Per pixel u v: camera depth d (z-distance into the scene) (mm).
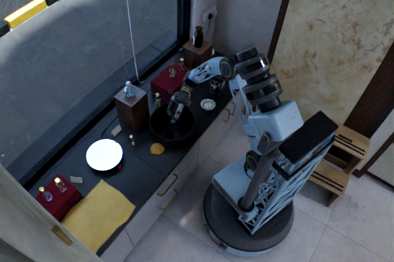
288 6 1799
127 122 1893
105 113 1997
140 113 1852
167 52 2329
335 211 2239
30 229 758
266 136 990
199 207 2228
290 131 982
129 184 1707
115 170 1754
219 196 1962
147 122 1970
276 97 993
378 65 1690
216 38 2770
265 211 1511
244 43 2625
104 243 1498
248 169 1652
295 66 2082
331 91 2037
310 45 1897
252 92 976
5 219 569
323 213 2228
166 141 1836
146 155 1825
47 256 729
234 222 1862
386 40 1556
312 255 2032
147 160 1805
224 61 1458
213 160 2471
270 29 2372
